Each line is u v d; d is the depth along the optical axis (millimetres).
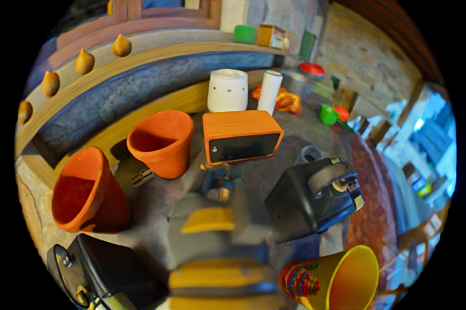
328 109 466
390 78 1219
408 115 1090
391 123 1466
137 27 216
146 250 139
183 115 221
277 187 163
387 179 1371
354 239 798
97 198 87
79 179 116
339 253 74
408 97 996
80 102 139
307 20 822
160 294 76
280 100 429
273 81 290
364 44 1270
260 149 267
